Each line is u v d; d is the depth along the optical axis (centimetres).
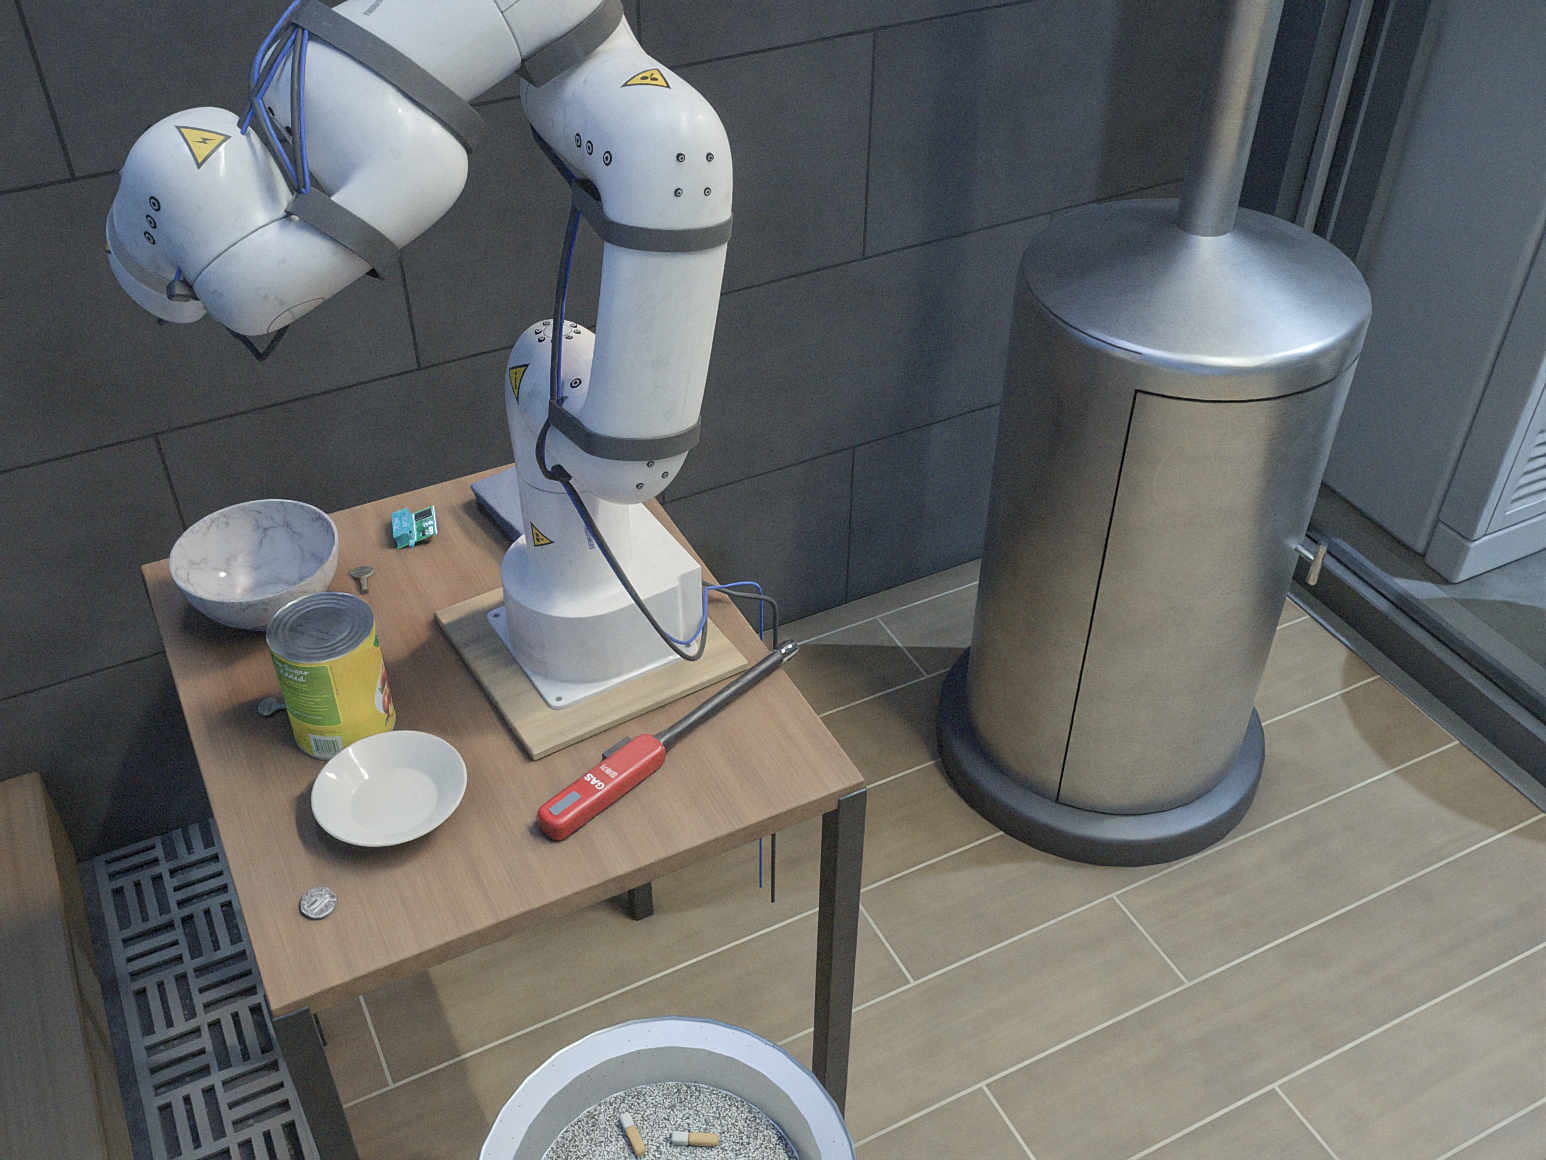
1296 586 237.1
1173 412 153.9
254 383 166.7
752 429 204.4
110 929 186.9
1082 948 184.8
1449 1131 166.3
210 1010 179.5
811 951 184.4
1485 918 188.4
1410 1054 173.6
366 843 102.1
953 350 213.0
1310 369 152.0
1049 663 182.1
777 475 211.6
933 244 199.8
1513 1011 178.1
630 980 181.2
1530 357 212.1
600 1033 106.9
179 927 187.1
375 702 110.2
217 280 81.7
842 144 183.9
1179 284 155.4
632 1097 106.9
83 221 148.3
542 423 99.3
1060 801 194.5
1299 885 192.3
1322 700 218.1
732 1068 106.2
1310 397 155.0
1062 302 158.1
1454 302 221.1
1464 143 211.7
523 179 167.1
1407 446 237.4
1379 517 247.3
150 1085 170.4
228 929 188.5
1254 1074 171.6
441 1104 168.7
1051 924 187.6
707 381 195.9
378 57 81.6
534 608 111.7
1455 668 213.3
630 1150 103.8
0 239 145.7
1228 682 181.3
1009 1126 166.6
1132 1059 173.0
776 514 216.0
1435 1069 172.2
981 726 200.5
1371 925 187.5
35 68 138.4
